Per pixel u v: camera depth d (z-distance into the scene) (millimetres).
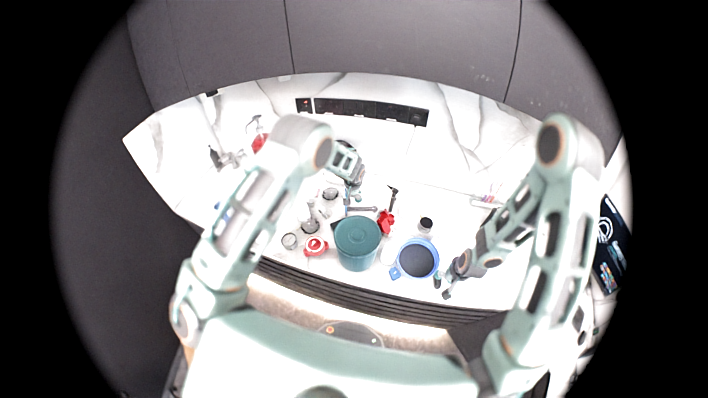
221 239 240
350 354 168
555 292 92
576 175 86
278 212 902
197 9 240
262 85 796
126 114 475
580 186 83
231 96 885
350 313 1412
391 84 644
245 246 236
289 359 149
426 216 835
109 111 359
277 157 261
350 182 710
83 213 315
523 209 194
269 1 249
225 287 222
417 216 839
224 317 180
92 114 256
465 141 702
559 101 183
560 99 178
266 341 165
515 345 113
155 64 404
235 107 944
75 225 257
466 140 696
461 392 103
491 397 97
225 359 140
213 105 964
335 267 710
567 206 98
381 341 1046
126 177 586
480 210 831
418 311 839
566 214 99
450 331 1077
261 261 992
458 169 822
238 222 247
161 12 202
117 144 478
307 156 269
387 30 271
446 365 143
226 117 1022
